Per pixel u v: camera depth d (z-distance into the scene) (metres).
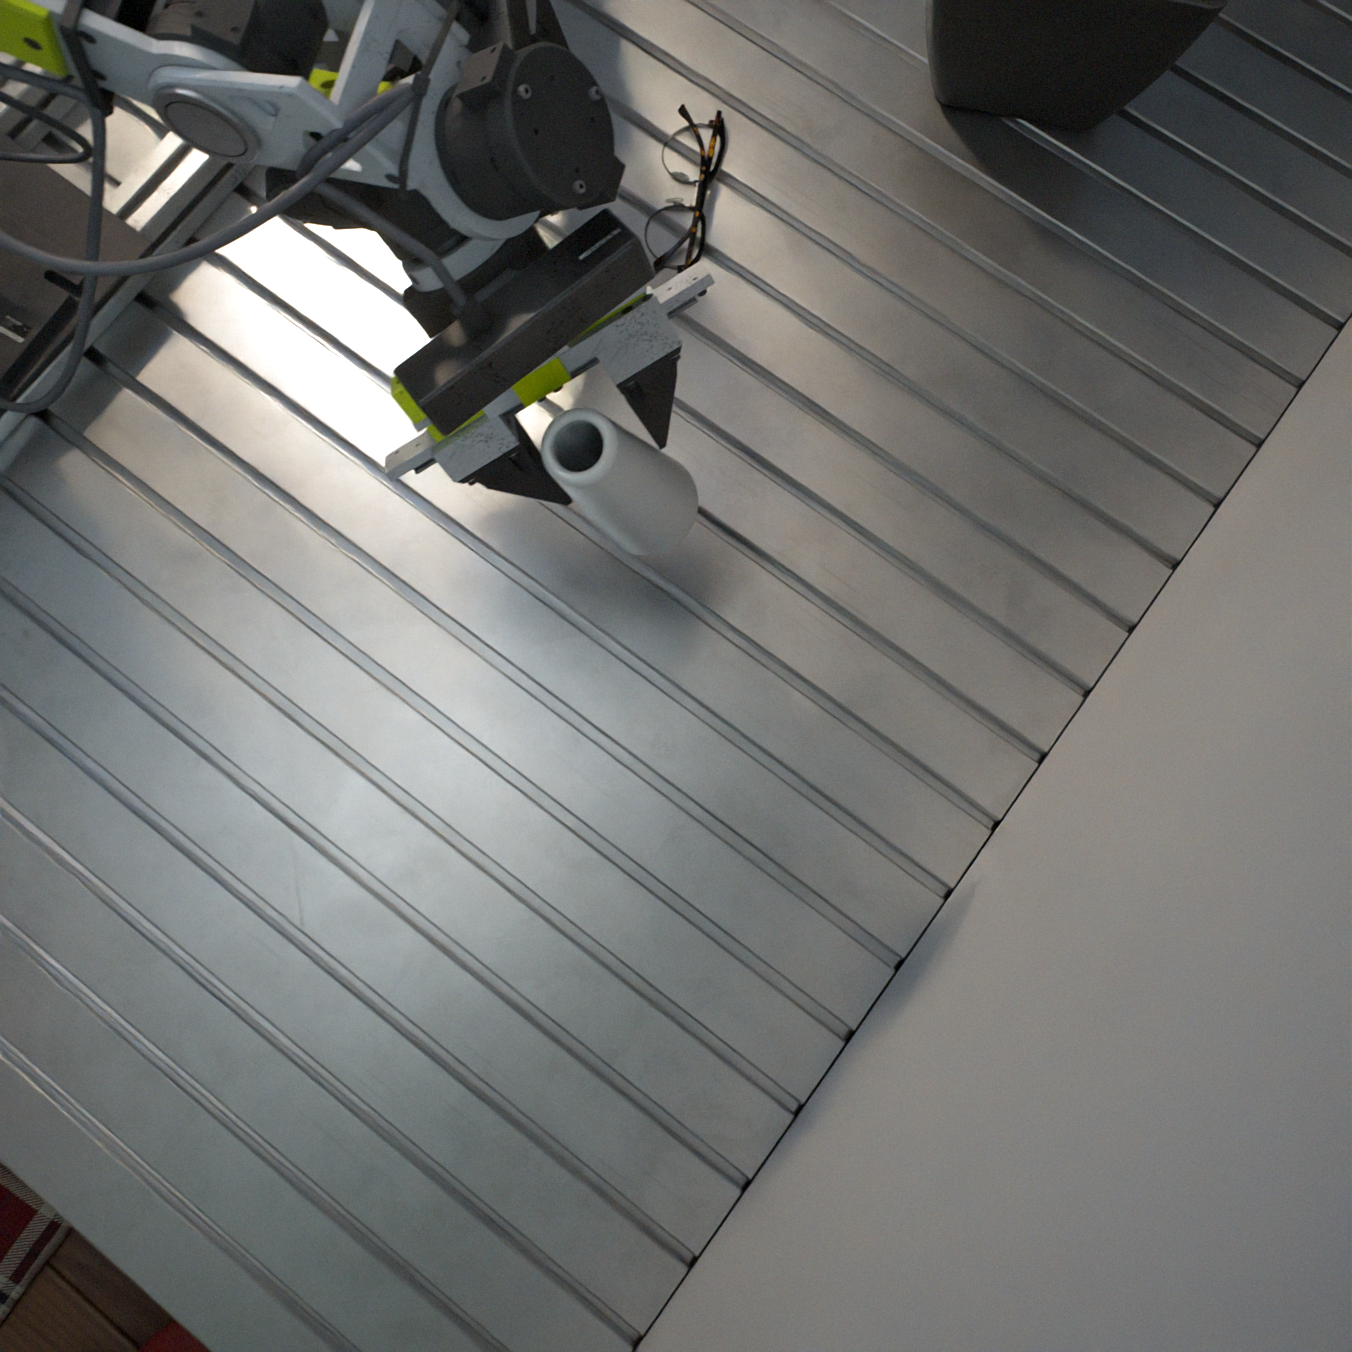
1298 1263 0.205
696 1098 0.710
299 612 0.792
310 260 0.834
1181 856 0.398
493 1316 0.687
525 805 0.750
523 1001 0.736
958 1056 0.481
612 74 0.861
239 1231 0.699
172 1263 0.696
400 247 0.515
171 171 0.813
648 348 0.572
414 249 0.448
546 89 0.440
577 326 0.502
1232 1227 0.230
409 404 0.558
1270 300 0.814
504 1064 0.717
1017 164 0.839
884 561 0.779
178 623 0.792
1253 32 0.859
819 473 0.793
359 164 0.450
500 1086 0.714
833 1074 0.692
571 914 0.735
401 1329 0.687
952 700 0.771
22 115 0.832
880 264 0.825
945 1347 0.311
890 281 0.823
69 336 0.776
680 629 0.772
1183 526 0.781
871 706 0.759
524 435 0.620
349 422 0.807
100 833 0.751
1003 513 0.785
